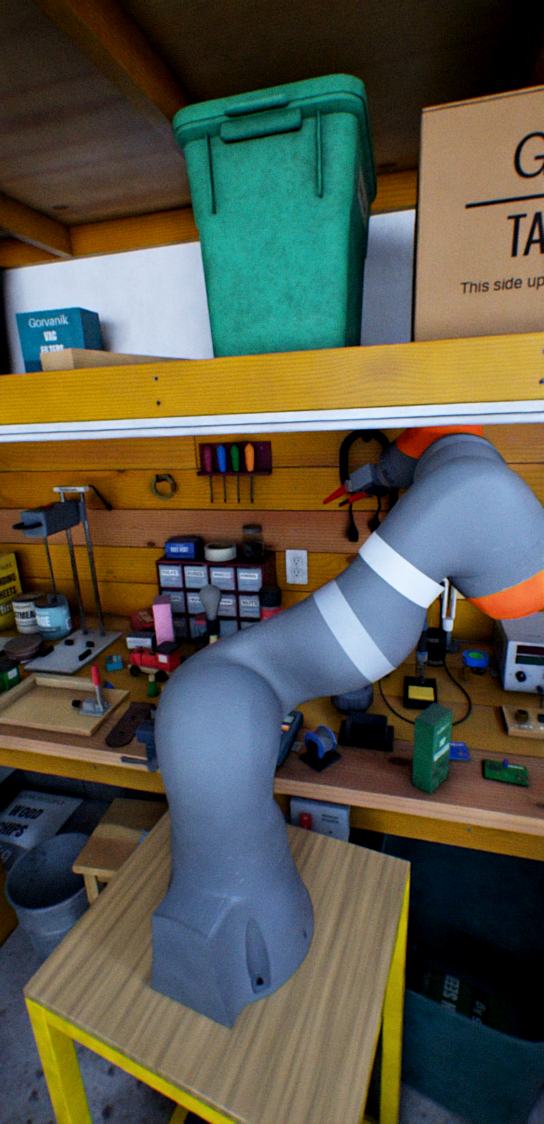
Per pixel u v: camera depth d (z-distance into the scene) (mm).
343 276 849
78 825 2117
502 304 754
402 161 1198
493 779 996
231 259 874
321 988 692
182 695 620
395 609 576
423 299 778
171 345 1565
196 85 879
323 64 841
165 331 1557
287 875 724
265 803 629
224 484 1607
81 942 768
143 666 1452
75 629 1796
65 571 1905
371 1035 638
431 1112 1213
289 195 817
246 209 839
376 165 1211
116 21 685
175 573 1600
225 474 1583
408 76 884
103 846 1447
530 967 1330
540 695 1265
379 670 603
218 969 633
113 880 868
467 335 778
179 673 667
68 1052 757
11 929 1683
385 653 589
